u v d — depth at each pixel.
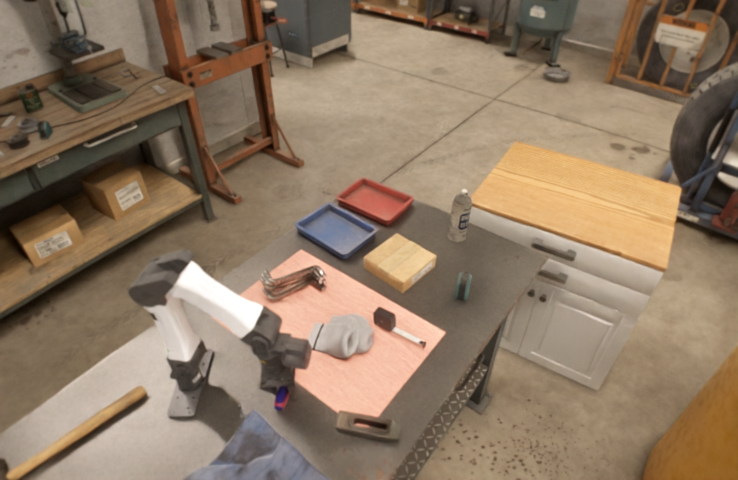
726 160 3.071
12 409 2.087
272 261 1.592
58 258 2.528
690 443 1.549
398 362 1.290
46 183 2.200
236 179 3.515
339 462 1.087
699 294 2.658
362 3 6.669
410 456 1.660
